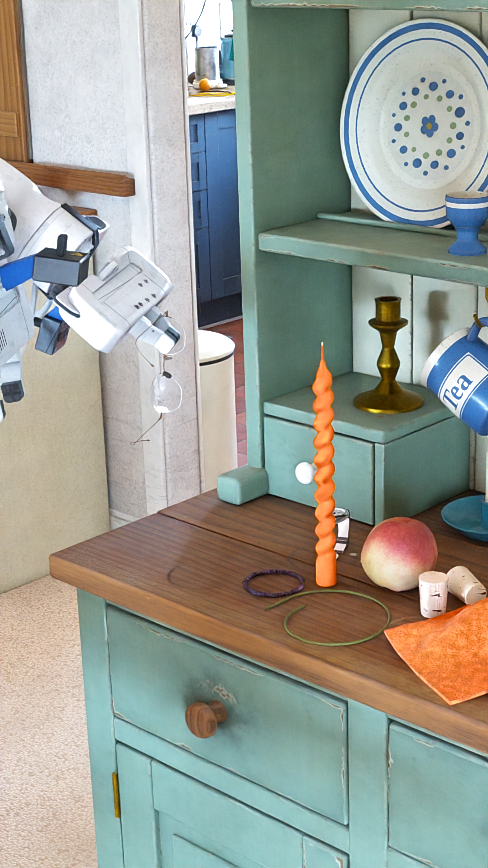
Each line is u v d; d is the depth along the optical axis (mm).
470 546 1731
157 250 3641
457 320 1846
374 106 1825
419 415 1800
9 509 3740
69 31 3649
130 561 1722
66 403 3806
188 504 1885
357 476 1790
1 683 3330
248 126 1763
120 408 3878
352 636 1525
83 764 2997
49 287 1693
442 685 1412
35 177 3800
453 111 1757
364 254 1699
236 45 1743
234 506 1873
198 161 5857
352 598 1610
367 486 1783
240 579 1666
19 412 3702
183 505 1882
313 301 1905
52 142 3798
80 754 3034
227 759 1650
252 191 1787
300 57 1799
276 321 1862
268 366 1868
